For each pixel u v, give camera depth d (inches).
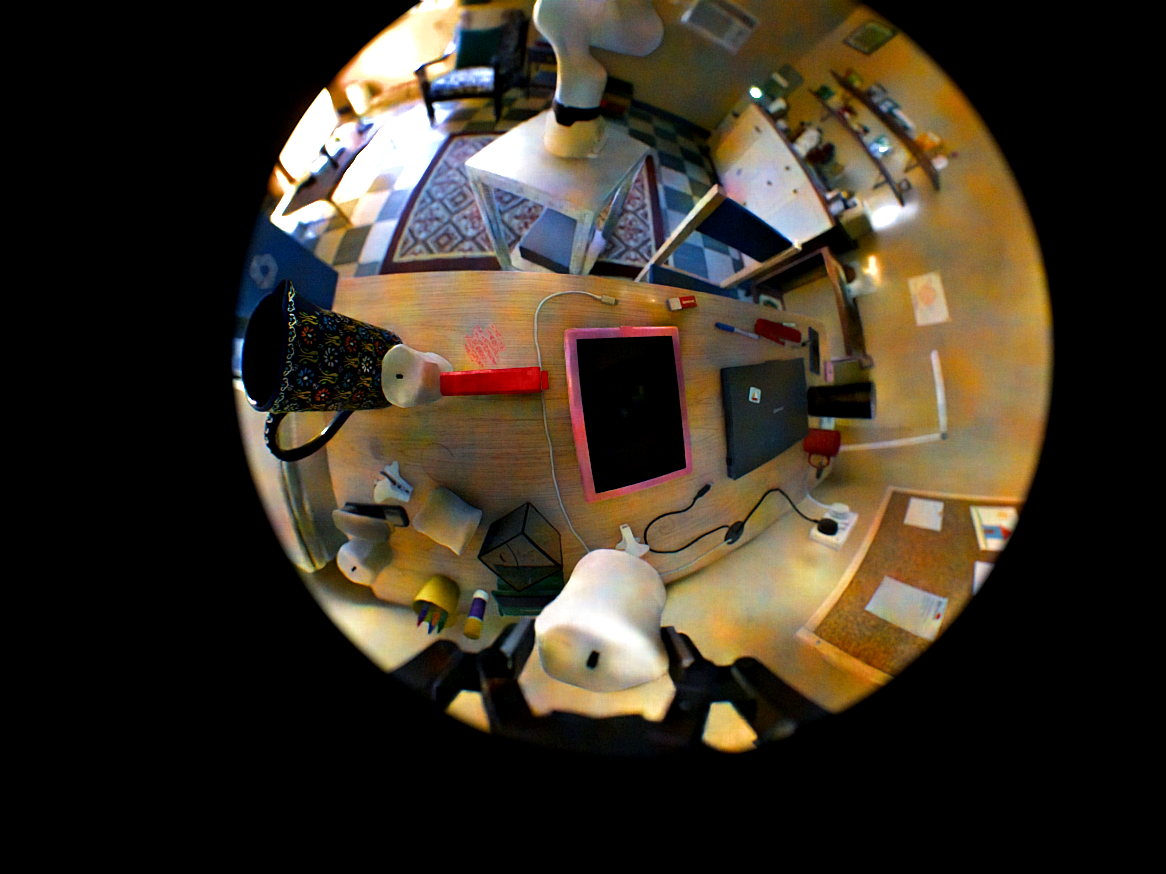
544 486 9.97
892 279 30.88
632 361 12.49
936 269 19.65
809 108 35.43
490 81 24.34
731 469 14.31
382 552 3.78
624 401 11.93
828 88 23.69
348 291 5.89
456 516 6.14
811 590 7.39
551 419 10.83
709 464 14.30
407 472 6.72
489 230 21.99
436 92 18.64
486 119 36.24
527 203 39.83
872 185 29.08
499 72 22.88
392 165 23.33
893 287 30.94
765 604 7.77
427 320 8.61
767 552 13.23
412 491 6.58
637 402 12.22
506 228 37.38
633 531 11.35
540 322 11.37
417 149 26.68
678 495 12.98
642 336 12.99
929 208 17.11
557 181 15.38
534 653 4.42
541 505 9.66
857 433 35.09
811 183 34.72
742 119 49.05
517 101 41.16
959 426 14.44
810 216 38.08
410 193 27.11
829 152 34.36
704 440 14.42
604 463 10.90
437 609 3.46
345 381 3.55
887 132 17.98
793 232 43.57
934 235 18.10
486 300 10.24
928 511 6.77
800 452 19.42
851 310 34.71
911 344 27.57
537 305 11.42
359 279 6.35
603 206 18.37
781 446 16.56
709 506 13.80
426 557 5.66
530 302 11.28
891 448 22.45
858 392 14.90
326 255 15.41
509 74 27.72
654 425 12.40
